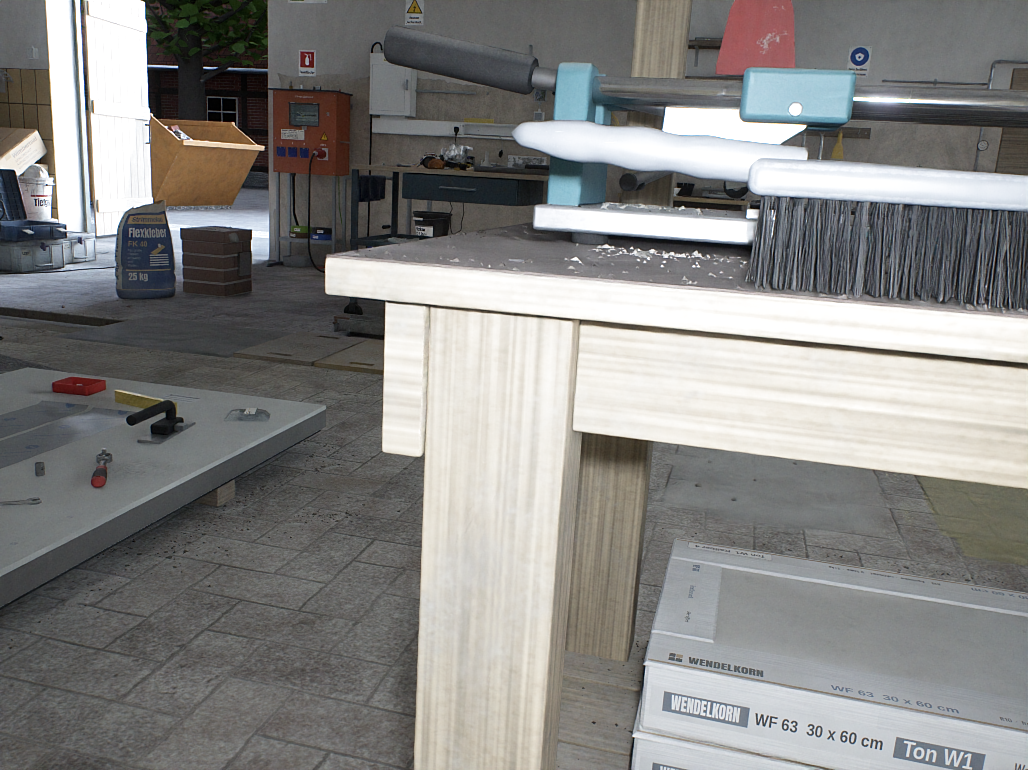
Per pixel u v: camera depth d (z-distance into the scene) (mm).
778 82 622
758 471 2721
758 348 460
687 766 822
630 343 476
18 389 2639
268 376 3540
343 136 6966
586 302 434
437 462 500
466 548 507
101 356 3709
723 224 612
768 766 803
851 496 2549
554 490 486
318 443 2739
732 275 484
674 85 648
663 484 2555
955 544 2241
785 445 467
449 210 7053
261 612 1701
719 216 623
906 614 949
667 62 1014
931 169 409
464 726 532
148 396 2517
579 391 489
